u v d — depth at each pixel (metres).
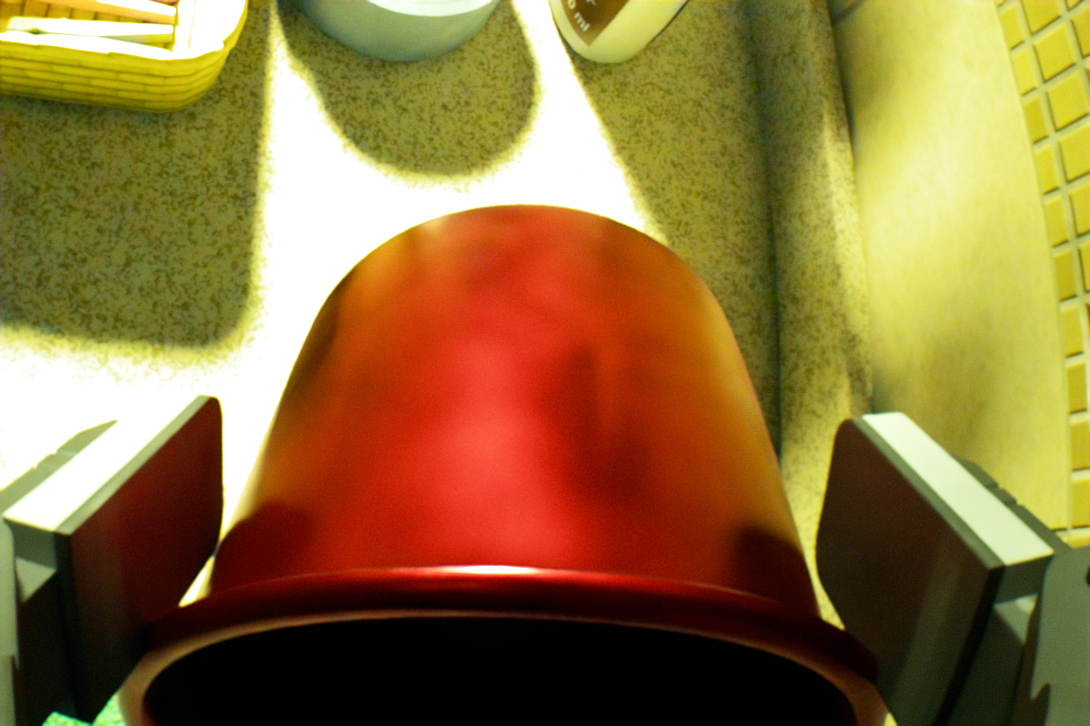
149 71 0.291
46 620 0.053
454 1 0.347
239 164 0.340
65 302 0.298
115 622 0.061
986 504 0.050
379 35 0.359
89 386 0.284
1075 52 0.225
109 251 0.312
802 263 0.338
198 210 0.327
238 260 0.320
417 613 0.056
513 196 0.356
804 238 0.342
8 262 0.301
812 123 0.357
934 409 0.248
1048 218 0.222
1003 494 0.056
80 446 0.080
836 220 0.323
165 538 0.073
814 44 0.370
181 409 0.084
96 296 0.302
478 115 0.373
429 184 0.351
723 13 0.431
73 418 0.277
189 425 0.081
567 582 0.054
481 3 0.349
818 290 0.321
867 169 0.330
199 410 0.084
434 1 0.345
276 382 0.298
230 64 0.362
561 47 0.399
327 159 0.349
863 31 0.354
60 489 0.063
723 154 0.386
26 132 0.329
